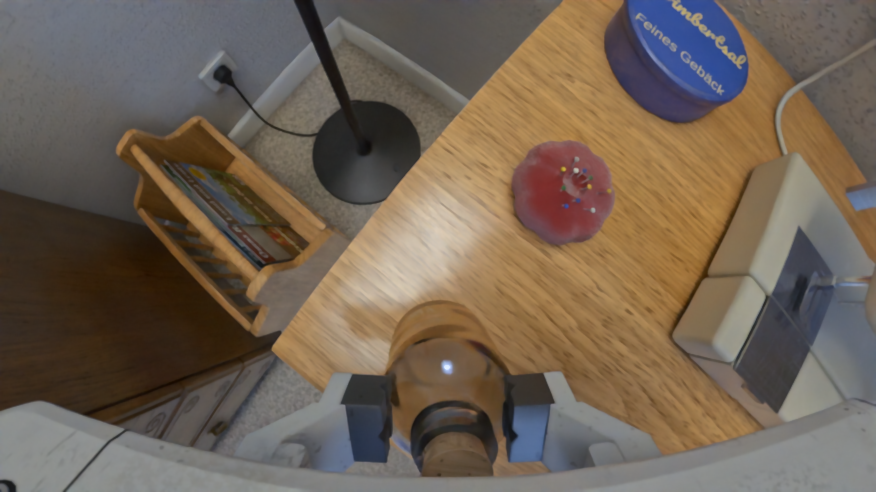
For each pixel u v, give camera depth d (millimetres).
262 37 792
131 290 547
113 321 440
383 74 1063
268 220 841
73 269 437
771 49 303
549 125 275
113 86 512
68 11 340
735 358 208
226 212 695
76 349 332
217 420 740
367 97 1055
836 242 216
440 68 917
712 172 279
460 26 705
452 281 263
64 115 445
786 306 208
